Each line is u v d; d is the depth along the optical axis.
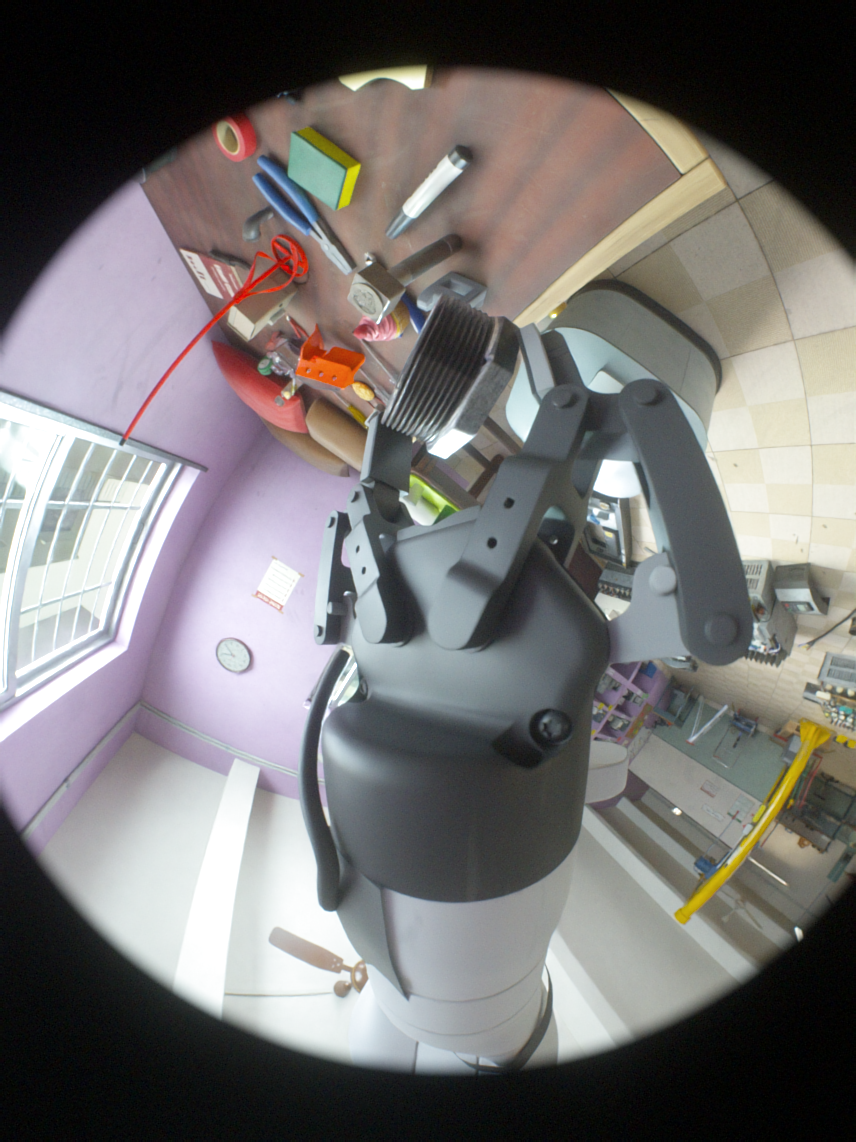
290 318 0.402
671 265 0.276
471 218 0.140
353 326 0.374
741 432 0.488
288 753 1.755
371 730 0.052
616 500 1.135
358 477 1.664
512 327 0.072
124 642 0.925
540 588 0.054
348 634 0.105
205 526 1.336
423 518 1.297
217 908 0.549
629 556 1.529
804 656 0.906
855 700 0.525
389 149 0.083
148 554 0.951
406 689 0.072
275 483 1.473
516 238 0.146
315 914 0.930
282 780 1.760
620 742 3.751
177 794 1.103
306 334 0.445
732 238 0.156
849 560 0.406
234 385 0.679
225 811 1.122
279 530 1.534
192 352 0.521
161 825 0.830
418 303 0.216
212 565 1.392
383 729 0.053
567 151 0.059
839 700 0.574
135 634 0.991
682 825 4.288
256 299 0.269
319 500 1.599
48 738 0.368
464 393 0.078
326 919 0.930
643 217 0.081
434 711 0.063
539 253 0.152
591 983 0.660
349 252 0.217
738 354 0.337
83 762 0.578
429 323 0.064
